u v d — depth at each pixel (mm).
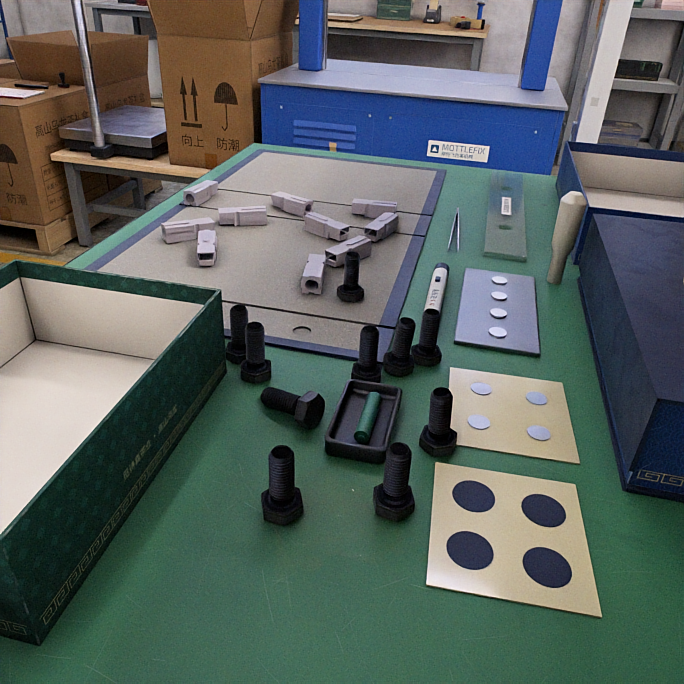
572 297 587
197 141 2263
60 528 269
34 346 466
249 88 2119
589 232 589
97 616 281
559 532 335
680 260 495
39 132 2336
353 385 432
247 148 1000
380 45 4326
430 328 458
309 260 584
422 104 1961
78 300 445
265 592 296
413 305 557
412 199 808
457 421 414
